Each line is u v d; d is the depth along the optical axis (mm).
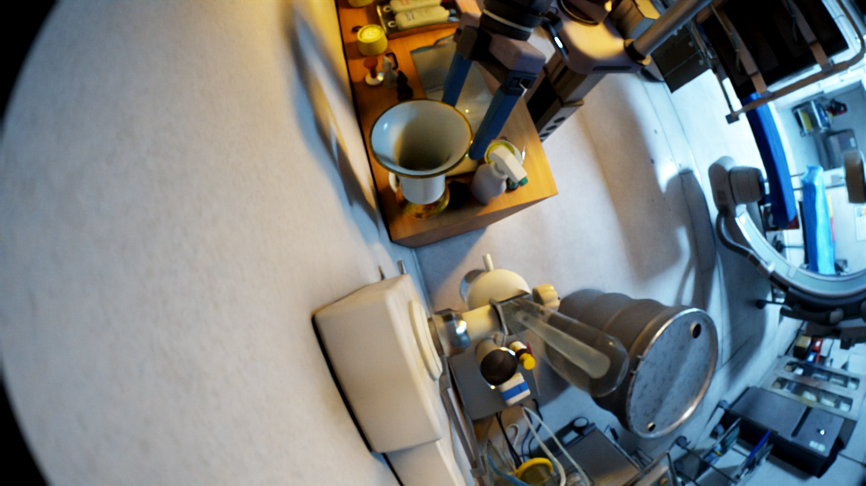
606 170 1752
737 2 451
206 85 89
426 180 418
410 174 352
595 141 1749
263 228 137
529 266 1681
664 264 1794
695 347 889
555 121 1080
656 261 1785
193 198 81
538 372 1677
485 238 1657
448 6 743
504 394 677
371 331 166
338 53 594
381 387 166
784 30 292
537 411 1674
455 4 716
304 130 245
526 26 234
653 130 1815
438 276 1627
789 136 2266
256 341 103
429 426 168
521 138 759
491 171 552
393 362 167
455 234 1480
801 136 2369
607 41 504
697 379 893
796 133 2350
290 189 187
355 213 402
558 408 1689
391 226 720
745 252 1412
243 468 60
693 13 294
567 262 1707
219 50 97
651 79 1827
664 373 868
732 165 1467
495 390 696
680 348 878
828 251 1090
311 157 253
